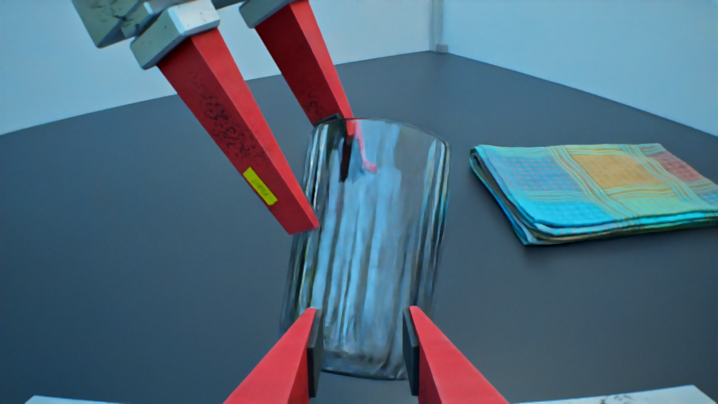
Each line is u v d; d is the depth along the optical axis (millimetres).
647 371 278
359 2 936
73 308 344
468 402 95
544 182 472
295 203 198
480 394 98
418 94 775
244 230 436
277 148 193
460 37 999
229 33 834
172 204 481
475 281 364
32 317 334
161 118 716
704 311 319
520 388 275
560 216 415
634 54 690
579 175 483
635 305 331
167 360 301
